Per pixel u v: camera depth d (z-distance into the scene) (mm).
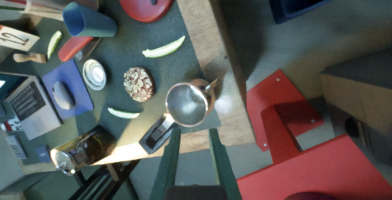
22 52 594
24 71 622
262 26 922
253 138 348
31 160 812
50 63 548
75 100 543
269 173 369
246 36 966
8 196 1014
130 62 419
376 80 477
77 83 516
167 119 350
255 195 398
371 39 769
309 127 952
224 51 324
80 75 502
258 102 1025
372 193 303
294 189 357
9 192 1060
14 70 648
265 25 915
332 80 686
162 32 363
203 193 71
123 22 395
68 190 1209
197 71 356
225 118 360
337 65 807
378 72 529
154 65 394
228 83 337
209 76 349
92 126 550
